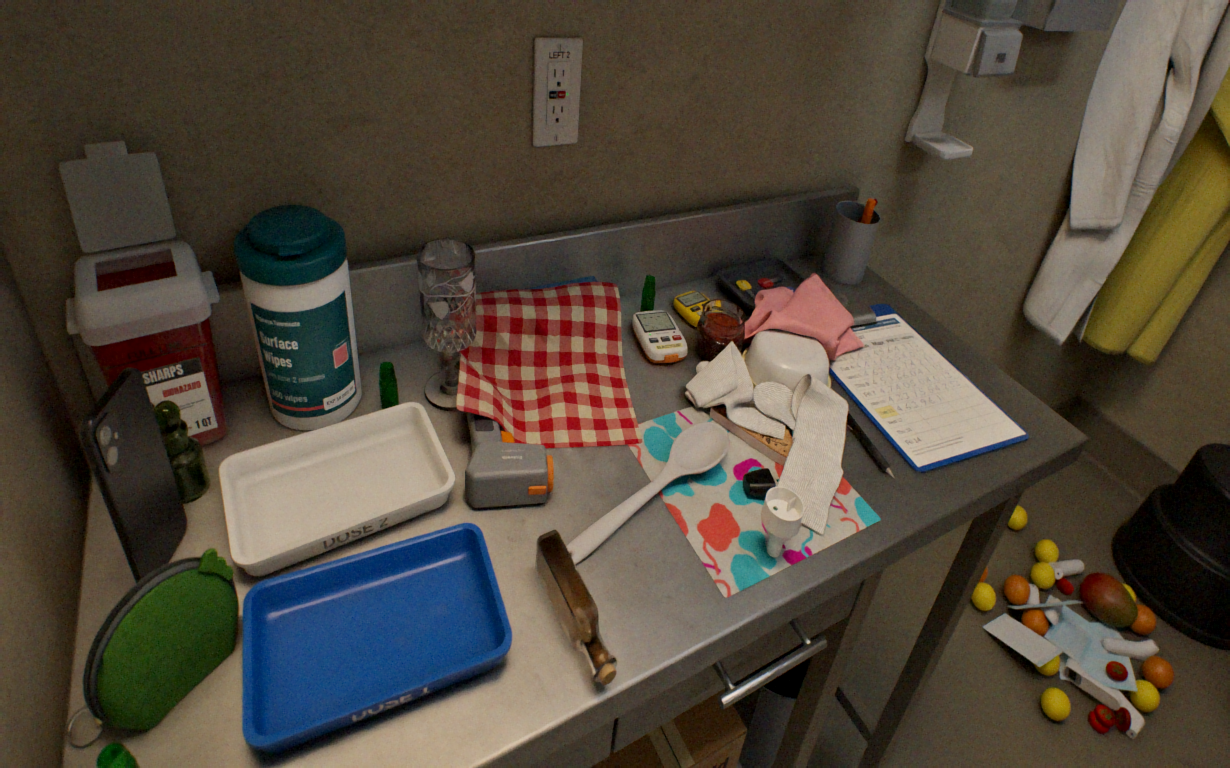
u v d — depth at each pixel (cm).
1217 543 187.2
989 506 88.0
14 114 62.7
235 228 76.9
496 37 82.0
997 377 105.2
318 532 67.0
